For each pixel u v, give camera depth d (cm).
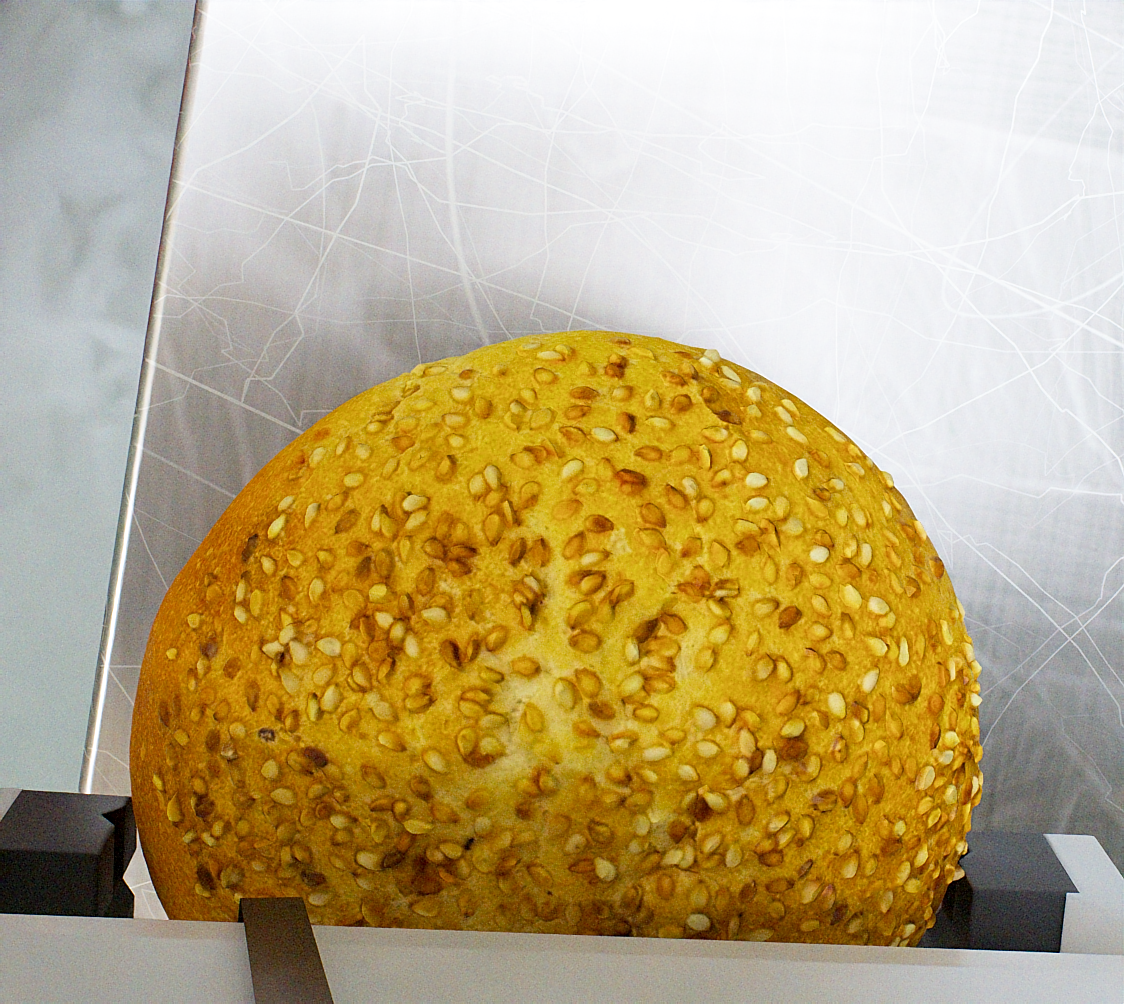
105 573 107.7
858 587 17.0
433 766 16.1
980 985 14.3
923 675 17.4
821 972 14.3
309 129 25.8
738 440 16.9
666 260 26.6
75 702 108.0
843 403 27.0
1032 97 27.1
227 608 17.1
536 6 26.1
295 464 17.4
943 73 26.9
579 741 16.1
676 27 26.4
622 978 13.9
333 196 25.9
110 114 106.0
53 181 105.9
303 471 17.2
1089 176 27.3
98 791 26.0
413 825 16.3
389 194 26.0
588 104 26.3
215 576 17.4
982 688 27.6
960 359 27.2
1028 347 27.4
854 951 14.8
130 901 19.3
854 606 16.9
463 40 26.0
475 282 26.2
